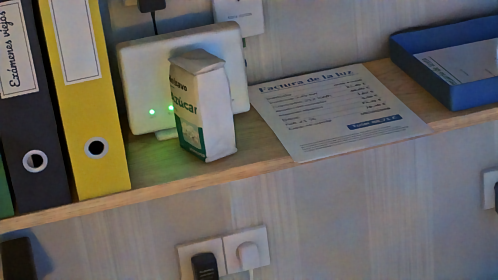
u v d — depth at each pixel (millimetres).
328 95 1667
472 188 1973
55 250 1779
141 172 1501
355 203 1912
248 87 1731
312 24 1743
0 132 1371
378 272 1991
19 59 1337
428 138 1899
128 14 1647
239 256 1863
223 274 1881
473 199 1984
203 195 1816
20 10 1312
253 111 1650
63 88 1371
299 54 1759
